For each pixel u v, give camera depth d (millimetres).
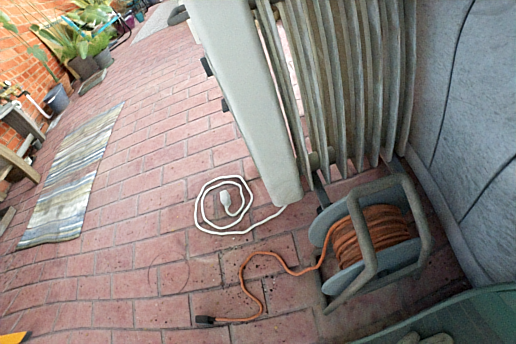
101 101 1746
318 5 346
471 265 426
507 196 312
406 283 511
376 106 498
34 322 701
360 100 466
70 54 2146
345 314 520
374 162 623
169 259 751
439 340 376
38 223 1074
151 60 1907
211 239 759
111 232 886
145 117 1325
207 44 340
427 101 508
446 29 332
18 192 1421
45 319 696
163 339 583
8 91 1599
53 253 904
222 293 642
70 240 924
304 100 558
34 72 2009
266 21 357
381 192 418
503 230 334
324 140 522
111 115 1484
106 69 2317
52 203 1140
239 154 944
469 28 289
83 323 652
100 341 600
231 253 712
